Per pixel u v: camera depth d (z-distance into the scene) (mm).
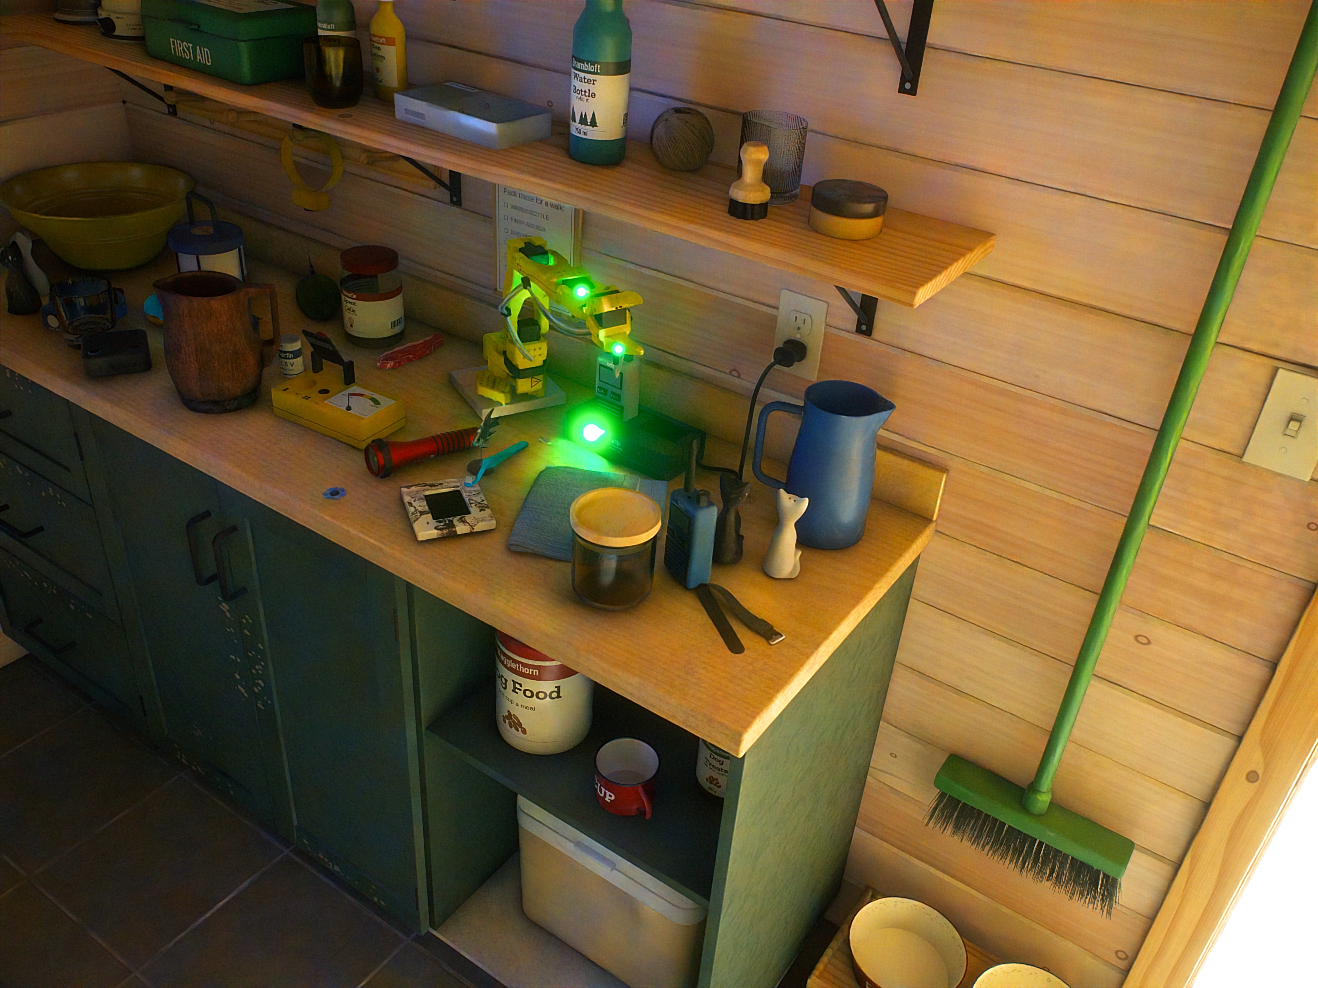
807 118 1358
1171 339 1224
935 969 1711
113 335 1691
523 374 1585
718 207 1290
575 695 1482
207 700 1881
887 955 1726
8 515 2040
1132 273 1218
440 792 1646
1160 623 1374
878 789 1764
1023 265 1283
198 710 1920
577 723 1515
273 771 1833
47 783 2110
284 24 1614
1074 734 1511
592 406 1581
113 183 2091
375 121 1497
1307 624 1254
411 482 1466
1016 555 1446
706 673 1190
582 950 1760
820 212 1225
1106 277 1235
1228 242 1108
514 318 1544
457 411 1637
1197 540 1304
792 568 1336
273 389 1565
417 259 1857
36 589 2115
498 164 1372
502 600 1271
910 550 1421
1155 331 1231
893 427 1471
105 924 1867
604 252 1626
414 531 1364
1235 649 1336
